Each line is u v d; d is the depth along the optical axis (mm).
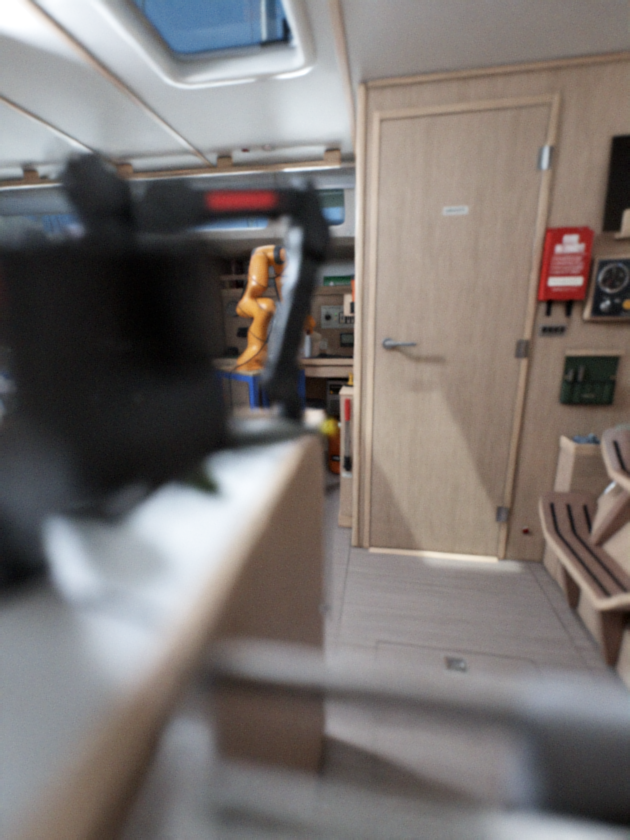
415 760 1024
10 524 327
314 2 1101
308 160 2209
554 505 1579
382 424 1790
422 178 1520
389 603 1586
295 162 2235
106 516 143
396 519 1896
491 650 1357
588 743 235
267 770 479
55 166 2244
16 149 2015
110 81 1440
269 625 468
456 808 923
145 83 1467
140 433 144
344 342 2976
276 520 486
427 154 1498
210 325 178
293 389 716
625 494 1386
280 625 524
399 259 1606
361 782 978
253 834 185
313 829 209
